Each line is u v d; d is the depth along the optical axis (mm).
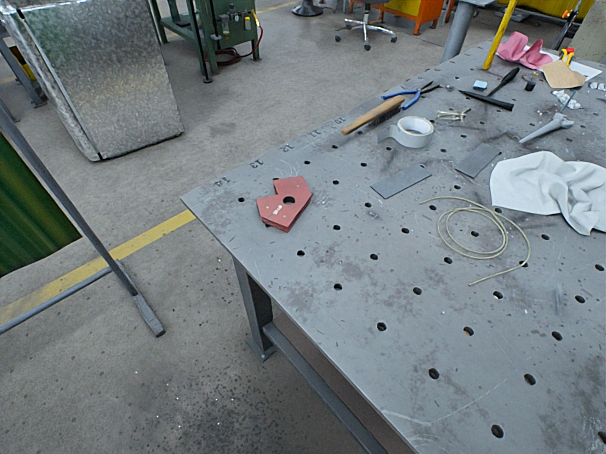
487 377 491
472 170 802
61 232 1115
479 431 446
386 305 568
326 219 698
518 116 969
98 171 2127
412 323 547
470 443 437
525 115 973
